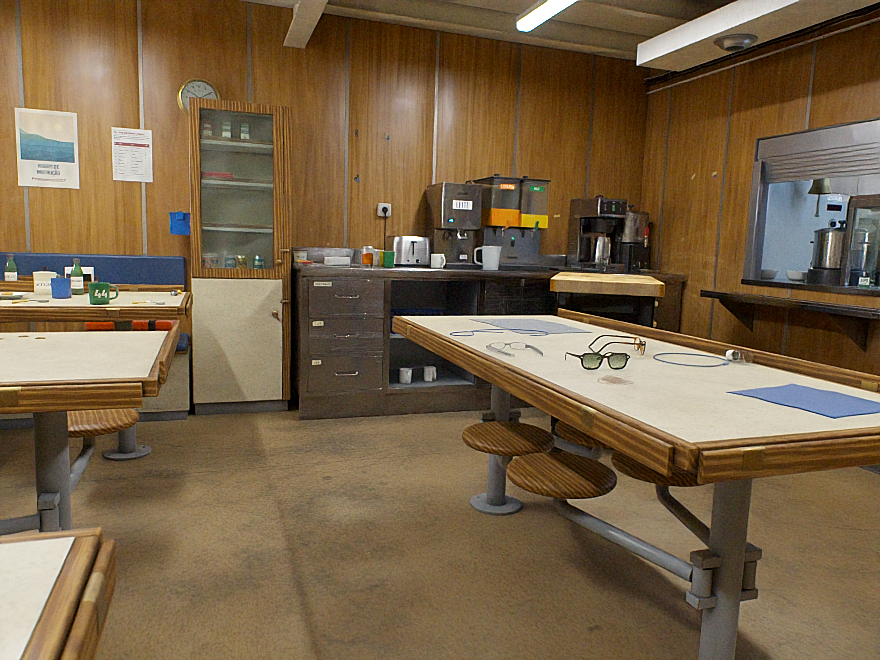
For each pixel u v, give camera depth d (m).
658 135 4.811
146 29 3.750
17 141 3.609
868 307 3.206
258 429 3.605
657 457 1.087
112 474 2.861
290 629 1.777
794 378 1.650
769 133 3.855
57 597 0.551
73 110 3.683
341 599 1.934
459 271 3.938
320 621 1.820
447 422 3.883
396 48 4.241
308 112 4.110
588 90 4.744
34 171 3.655
